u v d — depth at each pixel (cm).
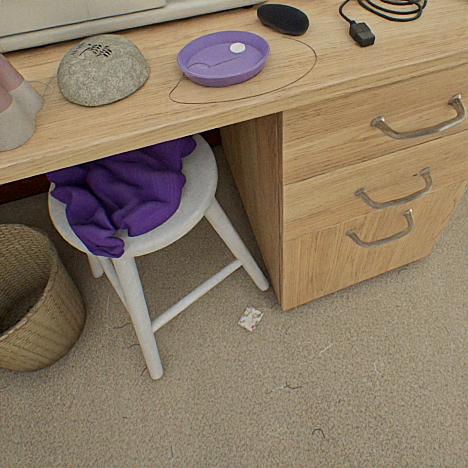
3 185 118.7
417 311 103.6
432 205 86.9
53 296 83.1
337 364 95.7
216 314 102.8
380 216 81.5
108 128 41.7
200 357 96.4
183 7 51.8
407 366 95.5
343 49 50.5
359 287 107.5
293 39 51.7
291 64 48.5
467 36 52.5
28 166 39.6
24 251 95.5
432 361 96.2
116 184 66.7
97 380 93.2
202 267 110.8
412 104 58.5
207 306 104.1
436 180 79.0
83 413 89.1
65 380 93.2
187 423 88.1
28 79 46.5
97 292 106.2
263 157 69.5
